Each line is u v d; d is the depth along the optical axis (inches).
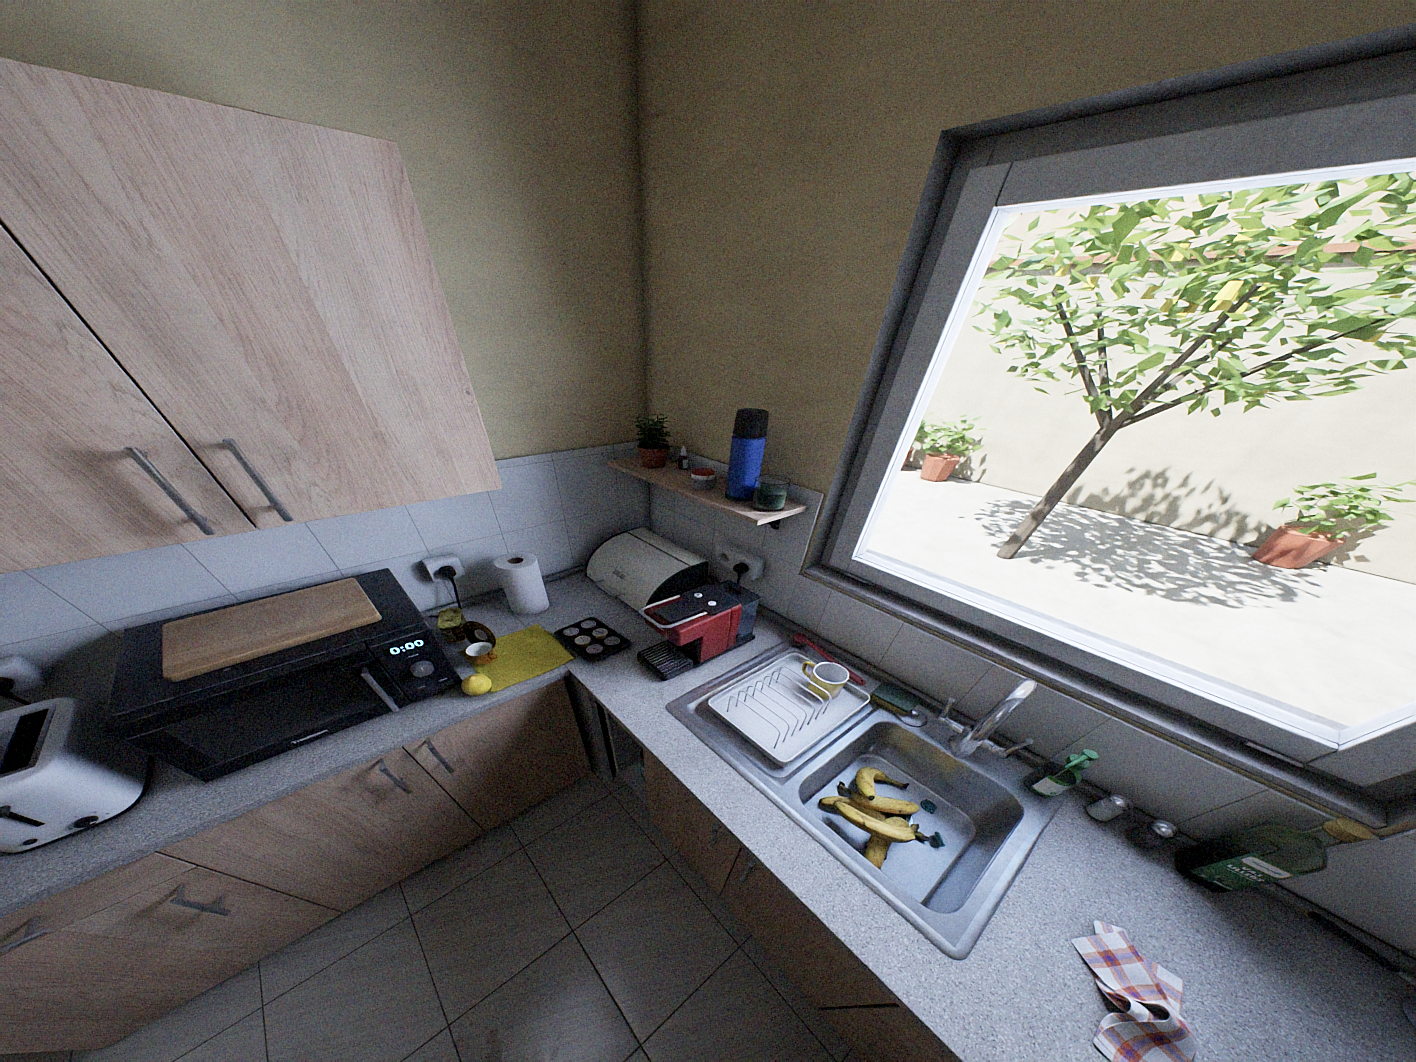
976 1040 22.63
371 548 44.24
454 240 34.36
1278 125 17.92
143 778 32.71
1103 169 21.60
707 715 40.79
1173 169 20.17
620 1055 42.05
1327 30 15.67
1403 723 23.16
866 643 45.55
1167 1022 22.13
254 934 42.30
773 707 41.65
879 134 25.91
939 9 21.97
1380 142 16.65
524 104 32.18
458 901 52.56
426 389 29.61
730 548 52.99
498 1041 42.58
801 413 38.63
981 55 21.69
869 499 39.52
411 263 25.46
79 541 24.24
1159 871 30.09
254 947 43.46
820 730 39.48
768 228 33.14
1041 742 36.49
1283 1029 23.38
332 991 45.29
